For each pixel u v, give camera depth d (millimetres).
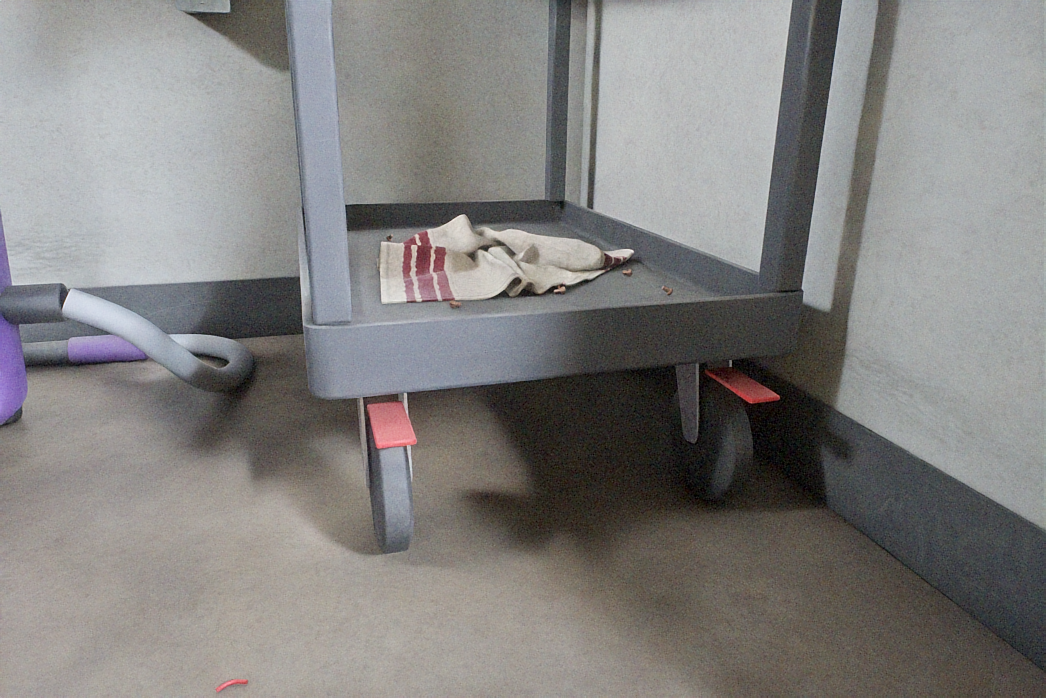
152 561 624
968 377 560
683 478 774
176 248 1131
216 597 580
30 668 506
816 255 714
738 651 531
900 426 629
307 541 655
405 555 637
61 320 769
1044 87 485
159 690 489
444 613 566
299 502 718
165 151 1085
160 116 1069
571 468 792
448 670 510
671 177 978
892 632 552
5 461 790
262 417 907
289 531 670
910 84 589
